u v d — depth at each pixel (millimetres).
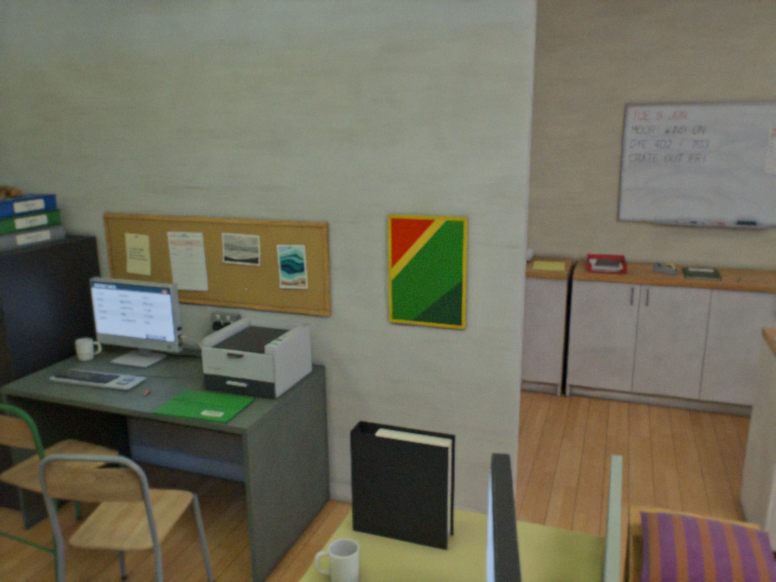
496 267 2816
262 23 2915
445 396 3043
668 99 4394
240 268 3246
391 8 2707
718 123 4320
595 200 4706
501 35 2587
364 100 2840
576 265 4641
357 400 3210
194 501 2634
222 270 3285
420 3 2663
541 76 4632
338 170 2958
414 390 3091
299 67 2905
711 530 1540
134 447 3794
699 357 4256
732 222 4431
